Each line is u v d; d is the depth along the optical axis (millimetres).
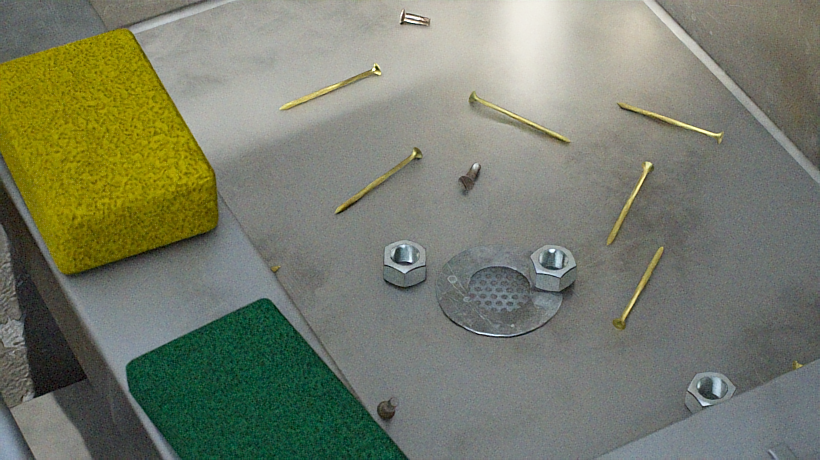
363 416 793
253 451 781
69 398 1694
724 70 1361
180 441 788
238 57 1370
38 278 901
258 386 803
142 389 804
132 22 1387
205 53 1373
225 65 1365
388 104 1340
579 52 1378
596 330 1210
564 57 1374
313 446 783
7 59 960
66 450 1657
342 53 1374
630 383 1183
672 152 1313
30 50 964
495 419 1164
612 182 1294
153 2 1385
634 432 1158
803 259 1251
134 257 874
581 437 1156
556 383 1182
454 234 1262
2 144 897
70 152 867
